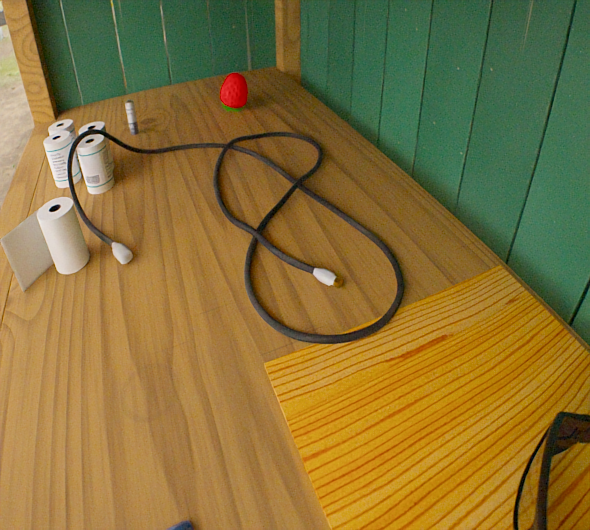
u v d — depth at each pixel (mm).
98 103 752
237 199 472
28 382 281
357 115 693
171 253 399
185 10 751
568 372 286
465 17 413
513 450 243
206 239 416
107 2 680
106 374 291
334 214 449
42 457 238
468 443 249
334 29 696
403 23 516
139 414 268
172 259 392
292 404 274
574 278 357
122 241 414
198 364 301
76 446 247
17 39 604
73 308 341
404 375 291
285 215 447
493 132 419
